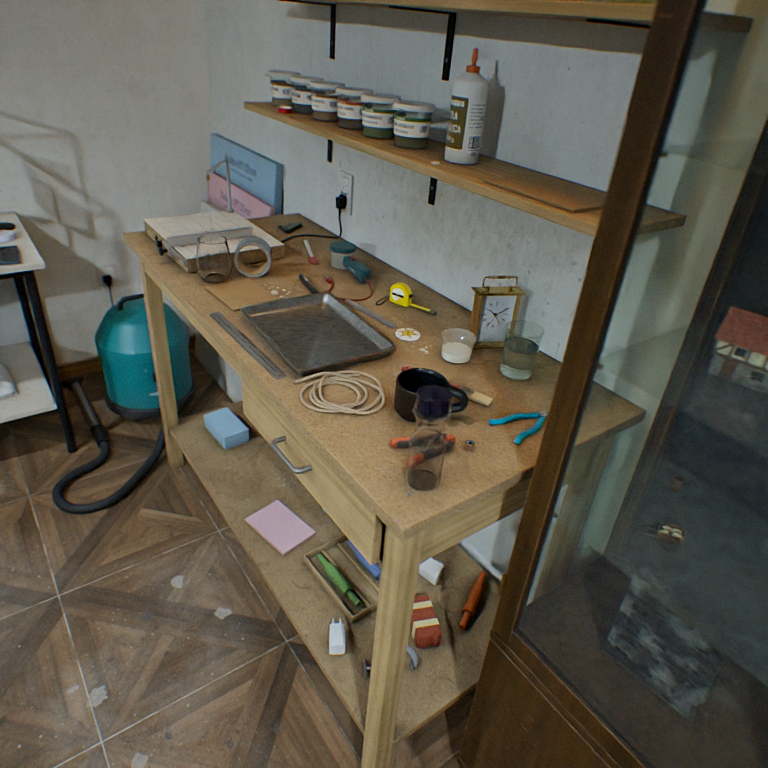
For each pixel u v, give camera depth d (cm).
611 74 103.5
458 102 115.0
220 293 143.3
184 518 197.2
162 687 148.3
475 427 104.7
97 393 254.9
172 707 144.3
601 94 106.0
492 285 139.9
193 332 290.8
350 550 166.9
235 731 140.6
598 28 103.4
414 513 85.2
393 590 95.9
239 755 136.2
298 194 205.4
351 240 185.1
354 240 183.7
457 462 95.9
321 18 168.9
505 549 160.8
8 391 209.9
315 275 159.4
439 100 139.0
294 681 152.2
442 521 96.1
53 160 223.4
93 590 170.8
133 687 147.7
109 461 218.4
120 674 150.3
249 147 227.6
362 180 172.3
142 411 231.8
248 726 141.9
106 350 220.0
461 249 145.5
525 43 116.1
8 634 157.2
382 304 146.6
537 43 114.0
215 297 142.6
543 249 125.1
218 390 264.1
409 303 146.9
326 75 173.9
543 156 119.3
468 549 175.0
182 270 155.3
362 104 143.6
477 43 125.8
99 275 251.6
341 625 143.1
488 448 99.8
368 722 119.5
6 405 206.0
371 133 137.9
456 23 129.1
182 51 232.1
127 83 226.1
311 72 180.0
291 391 110.0
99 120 226.3
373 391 112.2
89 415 235.1
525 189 103.2
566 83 111.1
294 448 110.6
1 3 194.7
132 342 218.7
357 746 139.9
